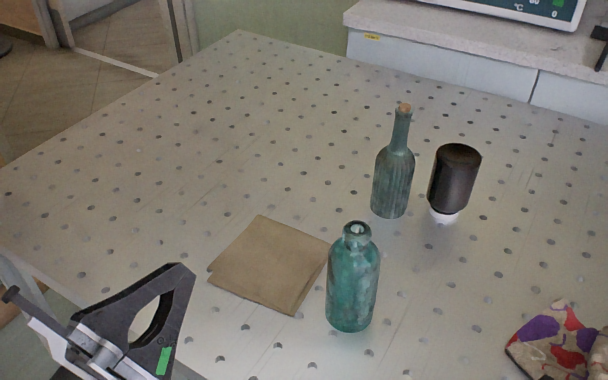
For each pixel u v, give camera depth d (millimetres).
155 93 1091
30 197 833
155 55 3054
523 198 816
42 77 2858
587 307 652
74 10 3238
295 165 891
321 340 620
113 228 775
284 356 604
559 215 785
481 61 1139
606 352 561
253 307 658
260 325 637
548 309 631
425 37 1144
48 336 328
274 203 814
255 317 646
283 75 1149
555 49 1054
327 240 749
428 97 1068
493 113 1012
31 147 2333
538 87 1104
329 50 2030
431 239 749
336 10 1907
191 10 2274
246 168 886
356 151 924
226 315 649
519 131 962
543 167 877
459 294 672
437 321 640
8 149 1792
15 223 786
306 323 639
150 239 755
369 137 955
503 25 1150
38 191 844
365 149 925
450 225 771
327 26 1969
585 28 1140
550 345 601
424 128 975
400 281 689
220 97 1076
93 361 330
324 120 1003
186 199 824
